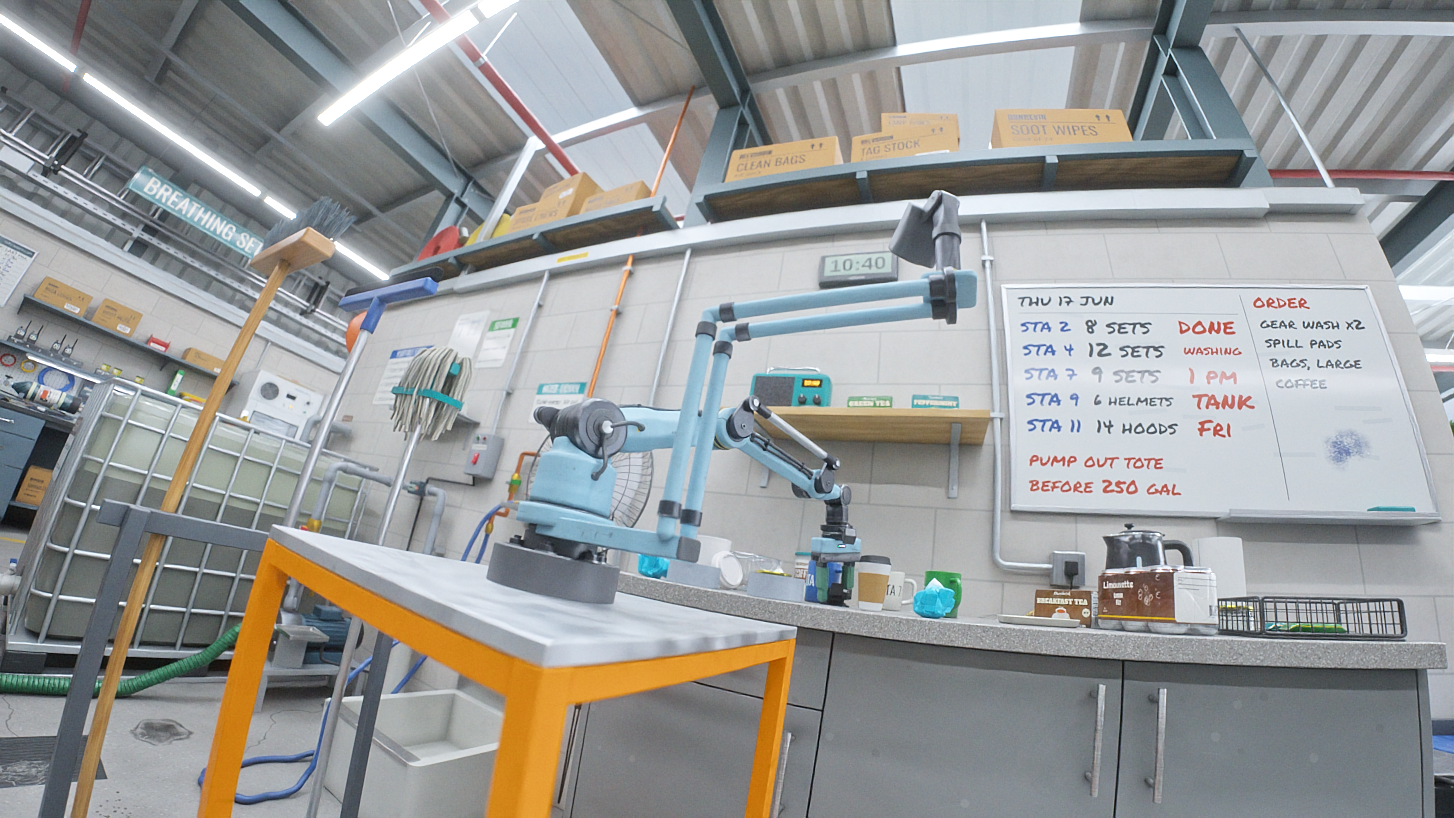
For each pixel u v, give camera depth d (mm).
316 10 2348
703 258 2079
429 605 295
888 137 1845
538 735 235
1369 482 927
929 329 1591
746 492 1610
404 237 4794
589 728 898
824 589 967
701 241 2048
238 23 2375
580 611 417
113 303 2722
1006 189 1694
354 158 3638
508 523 1929
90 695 466
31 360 2314
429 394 1056
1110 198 1458
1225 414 1142
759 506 1576
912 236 570
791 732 743
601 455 588
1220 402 1157
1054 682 664
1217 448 1123
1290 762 490
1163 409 1216
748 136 2719
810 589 1071
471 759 1196
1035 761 629
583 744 894
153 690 1214
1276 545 992
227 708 365
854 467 1513
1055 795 600
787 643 628
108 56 2476
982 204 1631
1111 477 1213
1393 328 1014
